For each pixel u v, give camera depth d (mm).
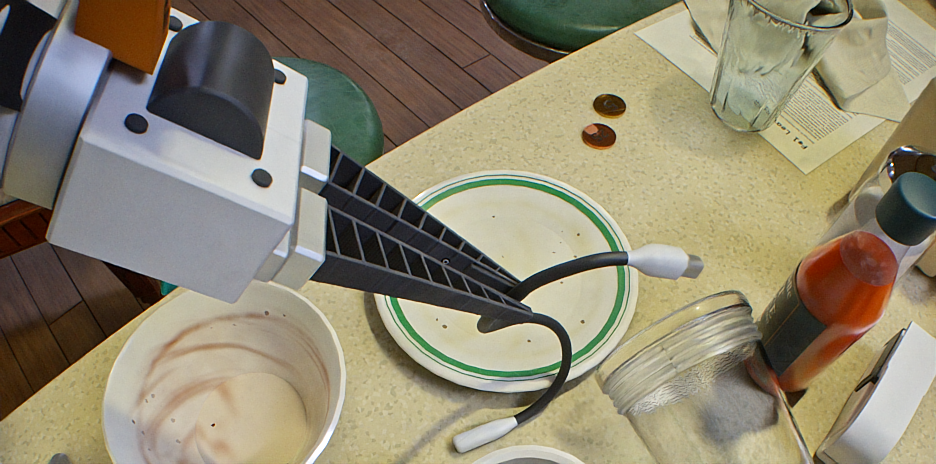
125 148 144
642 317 440
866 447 378
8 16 117
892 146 418
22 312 1428
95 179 149
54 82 135
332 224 207
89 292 1452
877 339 448
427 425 408
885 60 533
